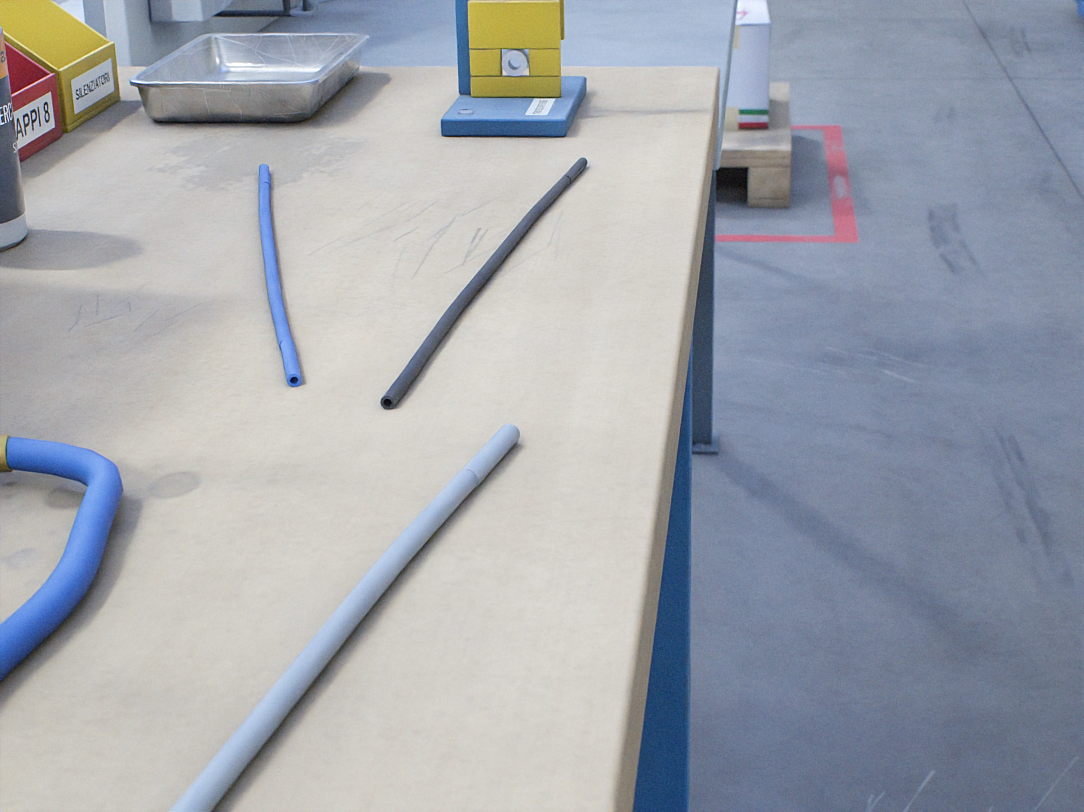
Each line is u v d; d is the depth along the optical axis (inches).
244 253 36.83
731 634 95.95
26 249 37.45
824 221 169.81
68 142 46.54
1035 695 89.49
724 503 111.43
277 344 31.58
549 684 20.53
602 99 50.02
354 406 28.73
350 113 49.05
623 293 33.83
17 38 50.99
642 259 35.83
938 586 100.54
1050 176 183.43
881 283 151.79
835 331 140.73
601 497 25.27
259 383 29.79
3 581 23.25
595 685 20.48
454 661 21.07
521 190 41.02
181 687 20.65
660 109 48.65
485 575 23.11
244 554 23.83
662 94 50.46
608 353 30.77
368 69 54.81
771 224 169.26
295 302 33.76
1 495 25.79
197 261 36.38
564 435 27.41
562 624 21.85
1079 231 164.85
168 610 22.41
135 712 20.16
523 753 19.20
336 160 44.08
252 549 23.97
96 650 21.50
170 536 24.40
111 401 29.17
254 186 41.90
